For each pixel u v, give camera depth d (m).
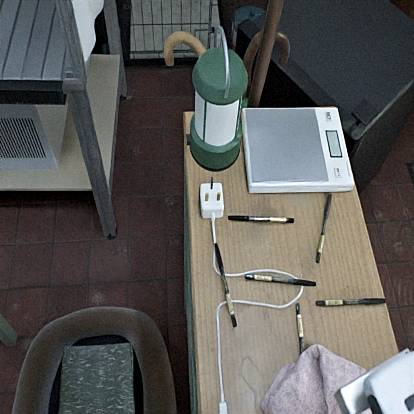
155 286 1.661
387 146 1.676
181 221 1.792
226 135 0.766
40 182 1.561
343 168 0.816
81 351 1.439
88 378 1.399
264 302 0.715
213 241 0.760
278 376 0.658
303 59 1.354
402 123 1.627
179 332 1.586
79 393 1.375
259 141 0.830
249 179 0.795
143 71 2.158
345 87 1.309
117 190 1.842
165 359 1.414
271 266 0.745
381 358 0.684
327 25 1.431
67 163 1.603
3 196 1.800
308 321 0.705
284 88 1.339
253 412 0.639
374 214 1.857
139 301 1.631
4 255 1.684
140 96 2.083
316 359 0.647
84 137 1.300
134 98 2.079
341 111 1.248
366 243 0.775
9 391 1.468
